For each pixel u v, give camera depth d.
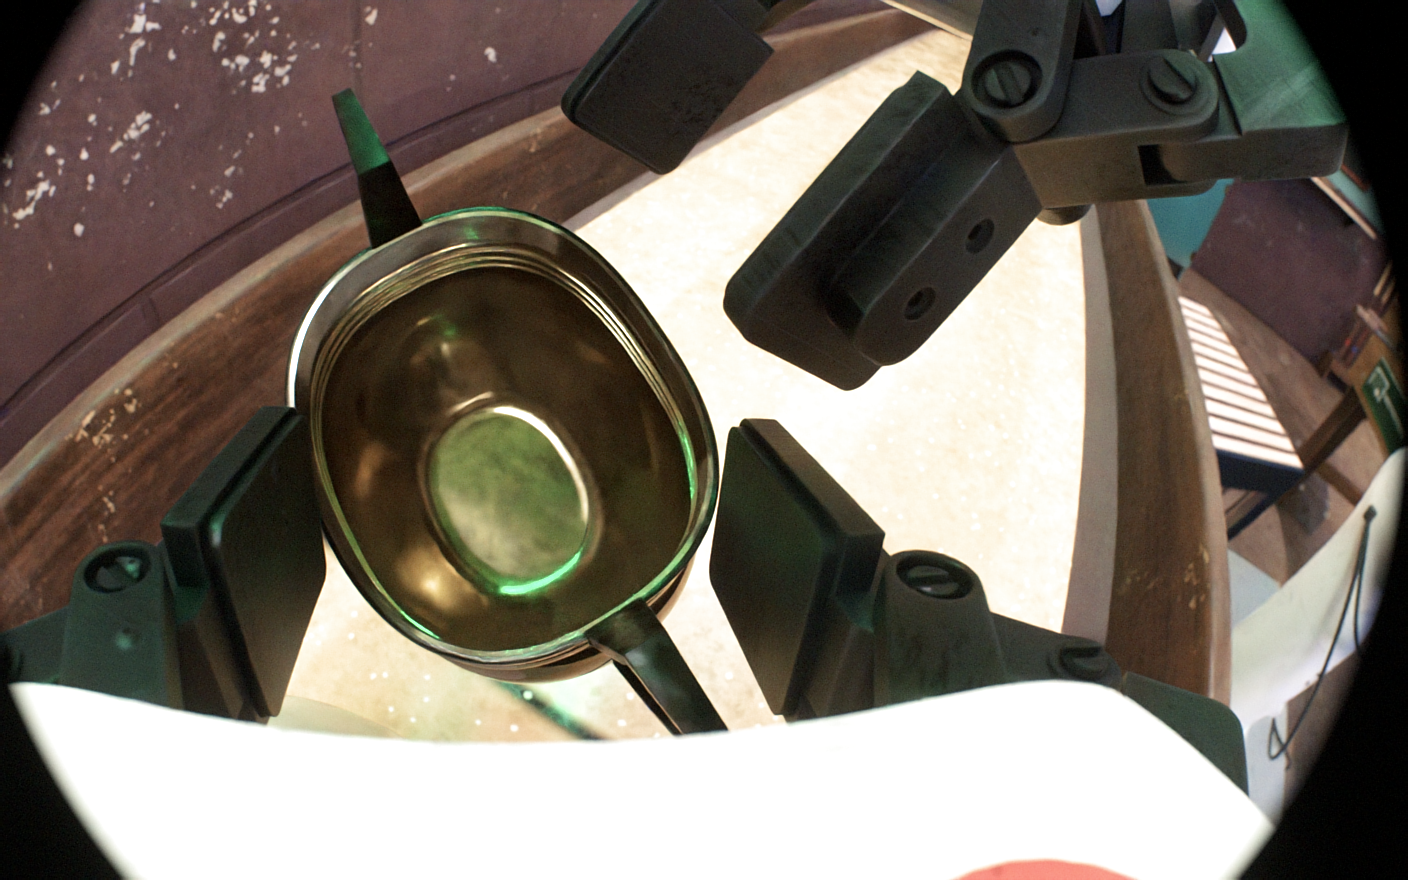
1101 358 0.615
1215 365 1.192
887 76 0.984
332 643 0.239
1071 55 0.060
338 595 0.255
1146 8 0.075
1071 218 0.077
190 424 0.313
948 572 0.072
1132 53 0.055
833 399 0.390
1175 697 0.055
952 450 0.376
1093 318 0.673
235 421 0.349
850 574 0.073
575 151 0.566
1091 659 0.058
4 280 0.195
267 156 0.352
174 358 0.284
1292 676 0.292
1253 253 2.525
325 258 0.367
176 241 0.313
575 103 0.122
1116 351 0.622
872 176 0.070
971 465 0.370
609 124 0.127
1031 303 0.521
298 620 0.080
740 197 0.551
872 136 0.070
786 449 0.093
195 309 0.298
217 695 0.053
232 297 0.312
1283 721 0.376
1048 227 0.658
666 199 0.528
